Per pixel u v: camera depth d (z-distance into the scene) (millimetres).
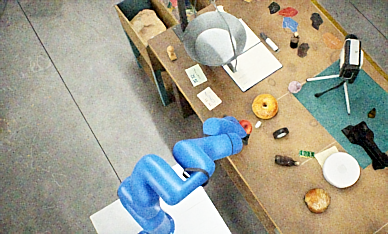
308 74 2067
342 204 1819
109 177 2843
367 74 2042
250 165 1915
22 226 2760
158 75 2624
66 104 3078
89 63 3196
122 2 2528
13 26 3381
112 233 1811
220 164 2819
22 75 3200
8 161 2942
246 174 1901
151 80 2936
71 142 2961
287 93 2037
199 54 1882
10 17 3417
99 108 3045
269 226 2449
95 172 2864
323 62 2086
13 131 3027
